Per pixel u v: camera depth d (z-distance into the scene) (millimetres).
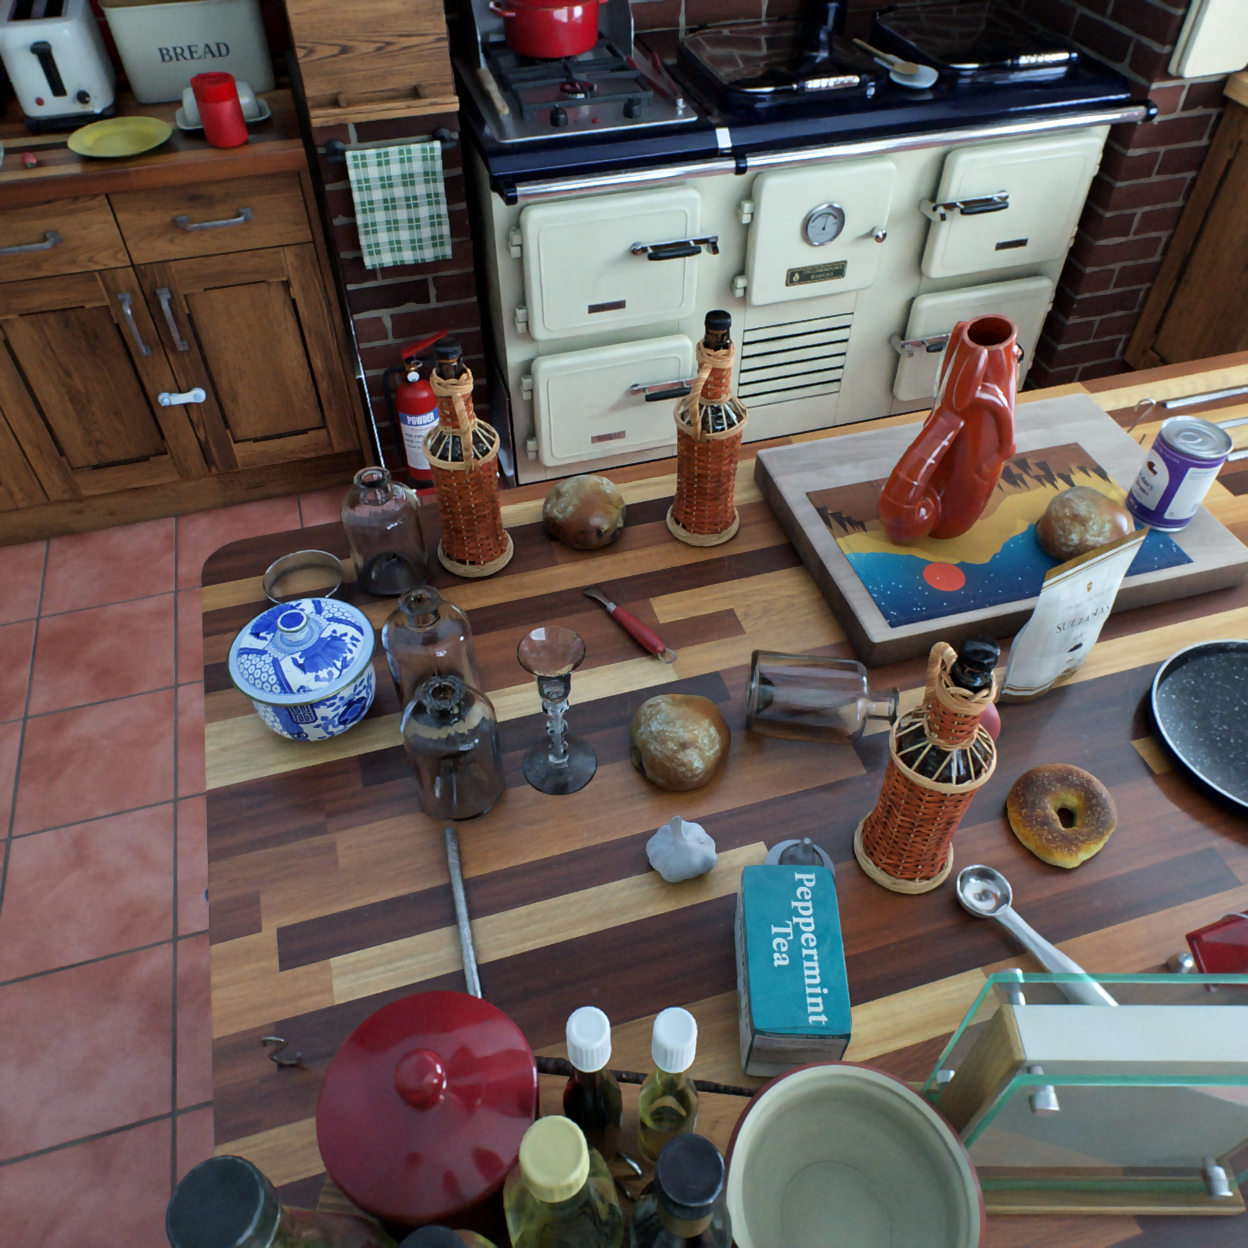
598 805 974
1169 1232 727
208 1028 1736
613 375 2424
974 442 1064
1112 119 2242
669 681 1081
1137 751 1018
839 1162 675
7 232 2019
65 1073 1685
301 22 1879
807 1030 736
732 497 1212
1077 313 2732
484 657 1105
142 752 2134
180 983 1790
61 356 2233
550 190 1987
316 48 1916
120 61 2351
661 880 919
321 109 1977
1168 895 909
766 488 1274
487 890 913
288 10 1860
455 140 2123
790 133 2158
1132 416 1411
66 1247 1512
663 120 2137
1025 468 1257
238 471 2619
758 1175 654
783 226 2283
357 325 2349
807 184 2228
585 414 2481
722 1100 717
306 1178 751
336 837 950
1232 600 1164
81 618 2402
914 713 843
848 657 1104
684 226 2204
